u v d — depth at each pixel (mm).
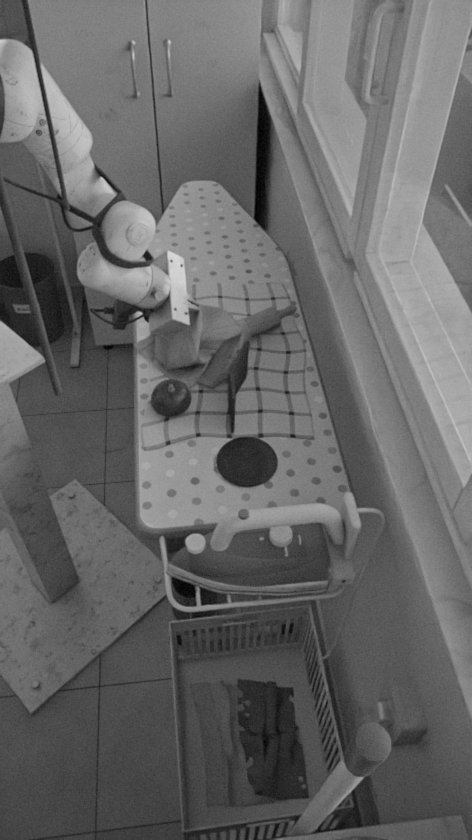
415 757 1067
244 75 1814
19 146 2270
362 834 817
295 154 1542
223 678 1726
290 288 1420
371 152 1051
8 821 1509
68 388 2428
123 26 1690
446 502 851
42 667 1731
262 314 1295
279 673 1737
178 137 1924
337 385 1402
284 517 884
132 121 1874
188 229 1568
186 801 1536
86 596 1866
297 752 1603
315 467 1098
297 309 1373
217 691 1700
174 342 1219
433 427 877
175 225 1579
